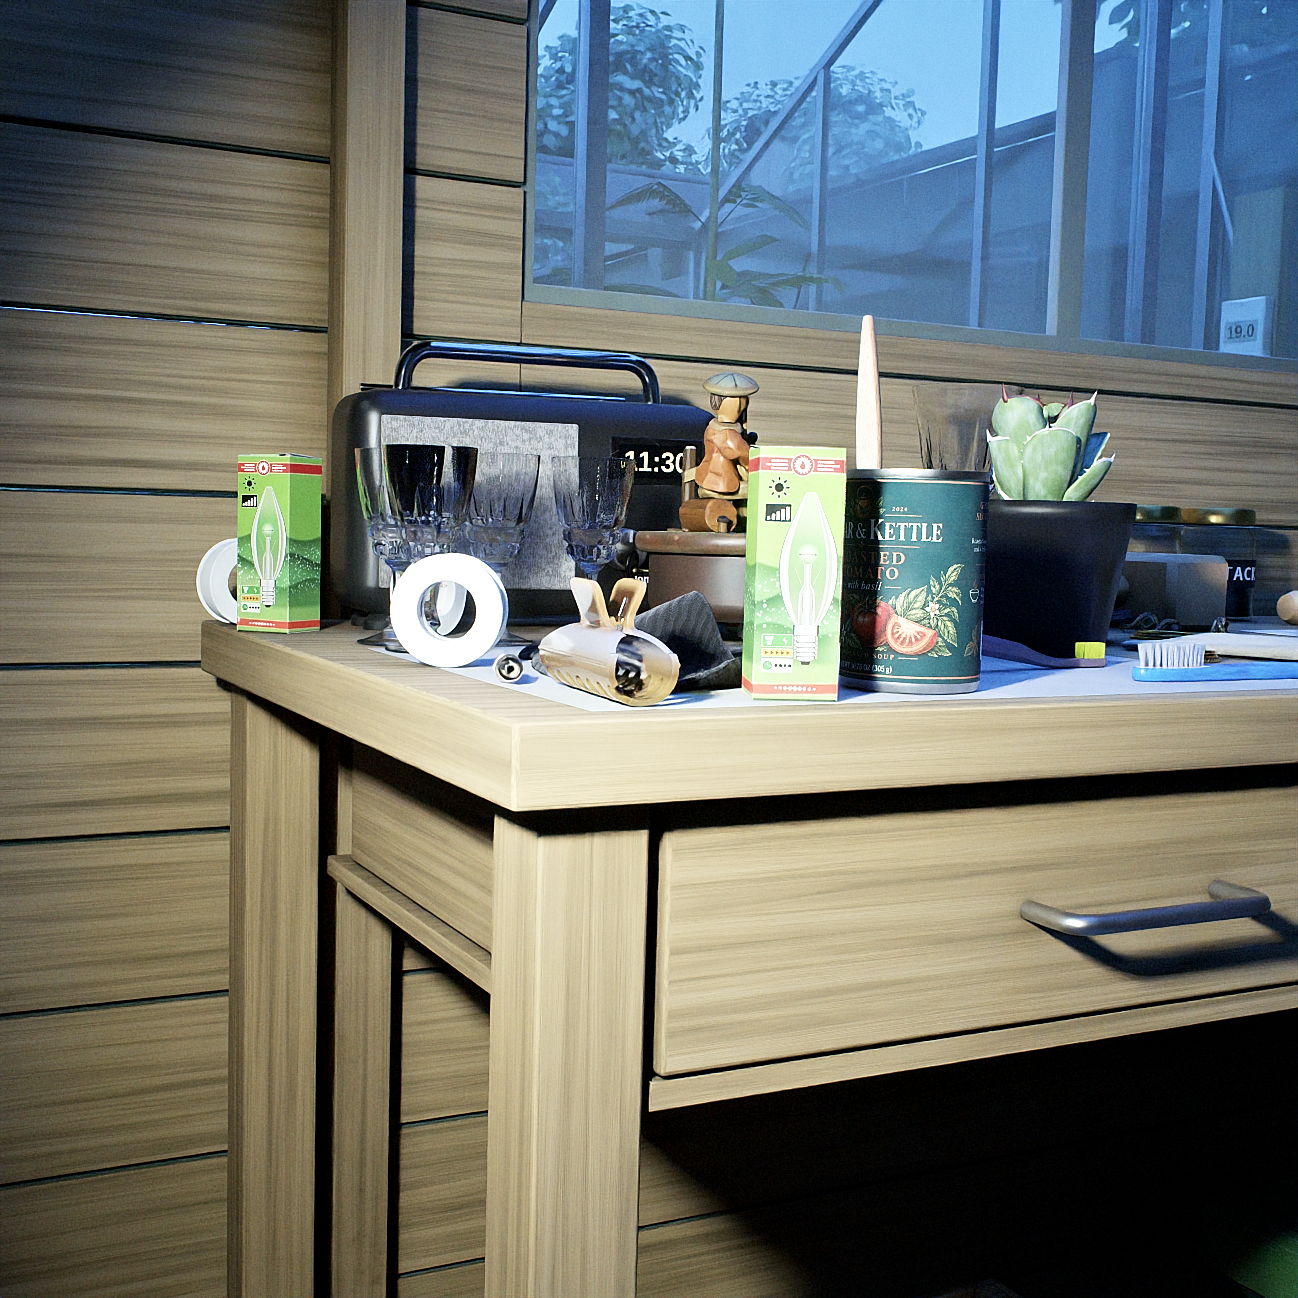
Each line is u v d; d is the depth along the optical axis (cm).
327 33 115.0
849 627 75.6
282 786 108.1
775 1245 141.9
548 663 72.1
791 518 69.1
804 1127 142.2
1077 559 93.6
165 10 109.9
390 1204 124.9
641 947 66.2
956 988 74.2
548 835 63.8
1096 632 95.6
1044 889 76.1
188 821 115.3
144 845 114.1
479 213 121.3
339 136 113.4
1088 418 94.9
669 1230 136.7
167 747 114.2
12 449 107.9
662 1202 136.2
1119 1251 161.4
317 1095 121.5
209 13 111.2
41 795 110.6
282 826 108.4
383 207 113.5
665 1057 67.4
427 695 69.3
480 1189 128.3
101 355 109.9
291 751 108.2
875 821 71.3
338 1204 118.3
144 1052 115.3
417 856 95.5
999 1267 154.0
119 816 113.1
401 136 113.6
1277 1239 130.2
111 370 110.3
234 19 112.0
